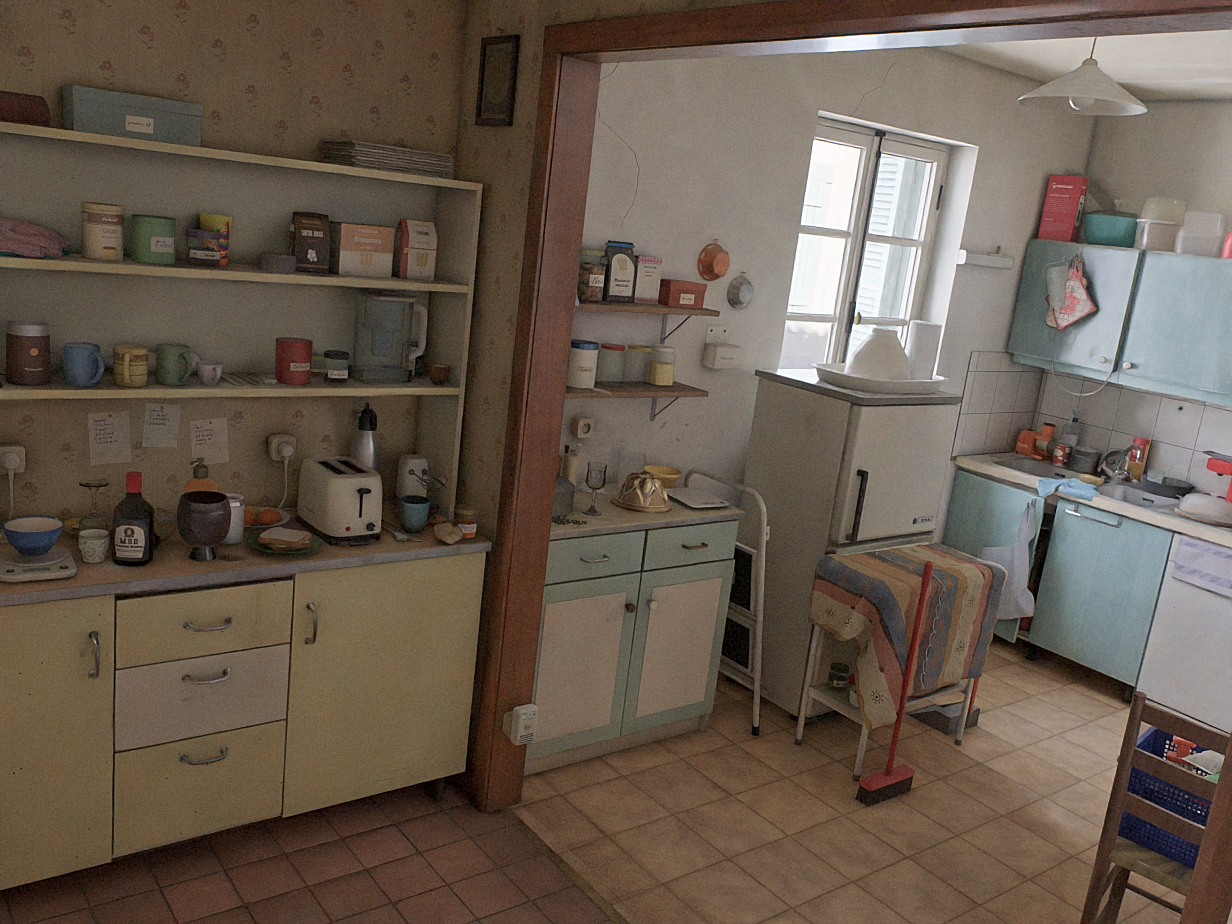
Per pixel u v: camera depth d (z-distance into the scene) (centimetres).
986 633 392.0
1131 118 508.9
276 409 309.0
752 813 344.8
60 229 262.9
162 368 268.2
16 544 246.2
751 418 429.4
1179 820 247.6
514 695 321.8
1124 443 518.1
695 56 251.3
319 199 299.8
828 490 391.1
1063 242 500.8
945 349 495.9
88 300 270.7
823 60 403.7
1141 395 510.5
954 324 495.2
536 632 320.7
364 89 300.8
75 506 282.5
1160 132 498.5
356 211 307.2
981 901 312.8
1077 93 252.7
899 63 429.1
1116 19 163.3
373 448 316.8
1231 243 446.6
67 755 252.5
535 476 305.7
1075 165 521.8
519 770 330.7
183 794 272.9
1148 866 256.4
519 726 314.8
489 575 318.2
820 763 382.9
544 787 345.2
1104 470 510.1
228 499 267.3
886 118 432.6
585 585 340.0
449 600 307.5
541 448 304.5
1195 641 438.4
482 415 317.0
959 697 454.3
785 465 407.4
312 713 289.7
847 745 399.0
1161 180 499.2
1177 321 462.5
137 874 279.8
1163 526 444.8
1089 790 387.2
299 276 277.9
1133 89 478.3
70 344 258.2
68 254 255.5
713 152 382.8
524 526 307.9
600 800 341.6
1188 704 441.8
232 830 303.3
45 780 250.9
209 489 273.0
